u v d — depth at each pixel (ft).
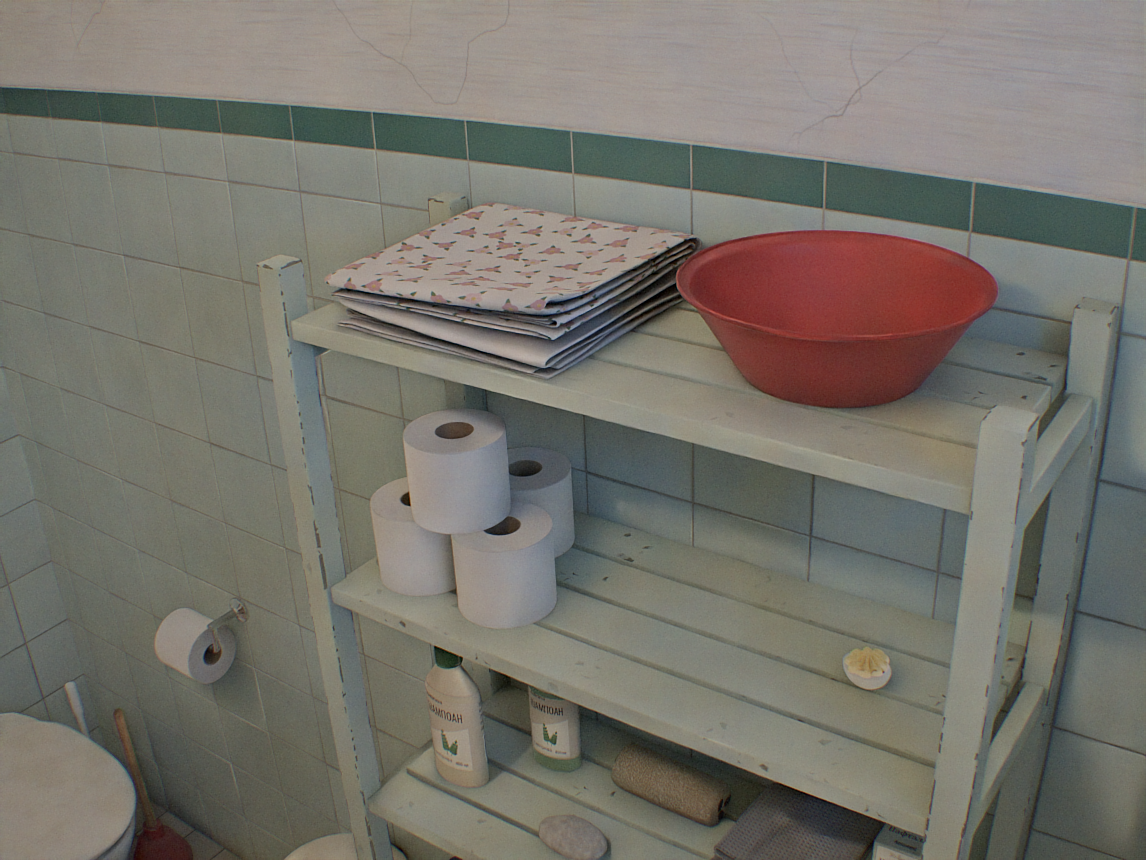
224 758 8.005
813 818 4.786
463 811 5.070
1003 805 4.312
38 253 7.008
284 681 7.125
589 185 4.517
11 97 6.594
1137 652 3.908
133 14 5.713
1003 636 3.091
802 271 3.885
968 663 3.118
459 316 3.781
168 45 5.642
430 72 4.775
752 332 3.240
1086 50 3.325
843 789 3.562
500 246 4.283
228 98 5.502
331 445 5.997
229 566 6.996
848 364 3.207
